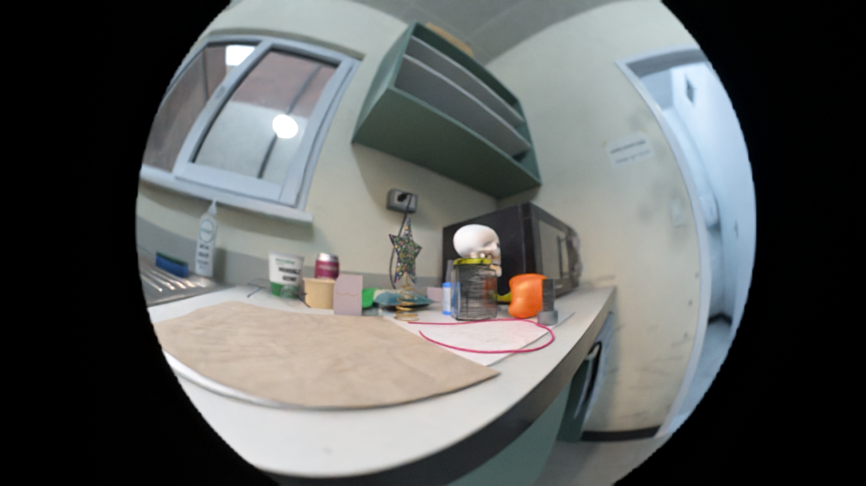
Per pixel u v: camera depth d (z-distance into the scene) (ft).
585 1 1.862
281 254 1.130
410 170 2.801
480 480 0.261
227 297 0.600
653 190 1.807
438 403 0.265
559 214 3.041
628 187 2.150
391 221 2.453
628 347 1.646
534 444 0.489
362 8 2.704
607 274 2.248
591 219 2.596
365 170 2.343
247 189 1.420
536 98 3.638
